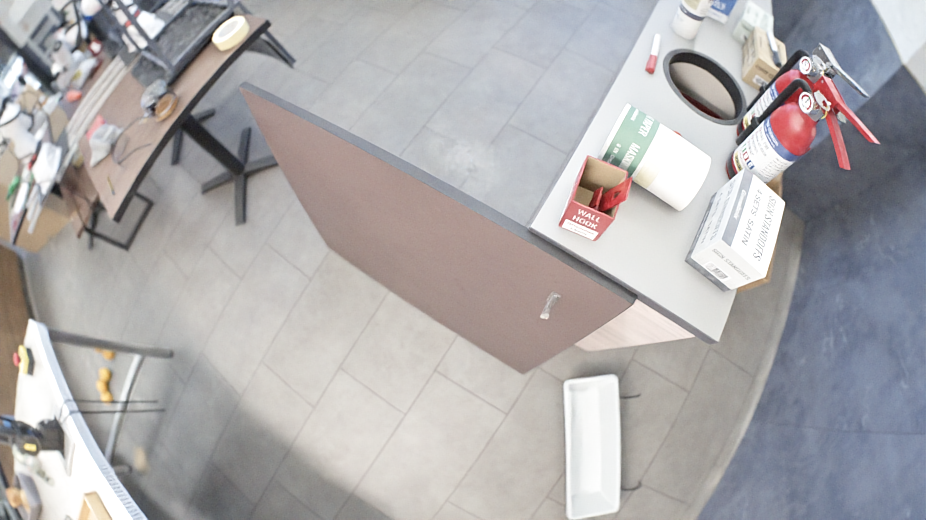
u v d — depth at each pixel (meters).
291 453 1.205
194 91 0.787
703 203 0.530
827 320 0.951
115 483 0.445
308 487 1.163
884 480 0.332
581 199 0.535
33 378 0.480
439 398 1.261
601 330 0.899
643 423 1.192
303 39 1.827
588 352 1.283
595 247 0.517
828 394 0.767
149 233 1.516
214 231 1.490
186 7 0.910
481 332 1.099
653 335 0.688
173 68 0.779
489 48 1.708
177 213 1.536
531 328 0.824
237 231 1.483
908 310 0.514
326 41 1.801
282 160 0.892
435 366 1.295
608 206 0.457
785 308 1.268
